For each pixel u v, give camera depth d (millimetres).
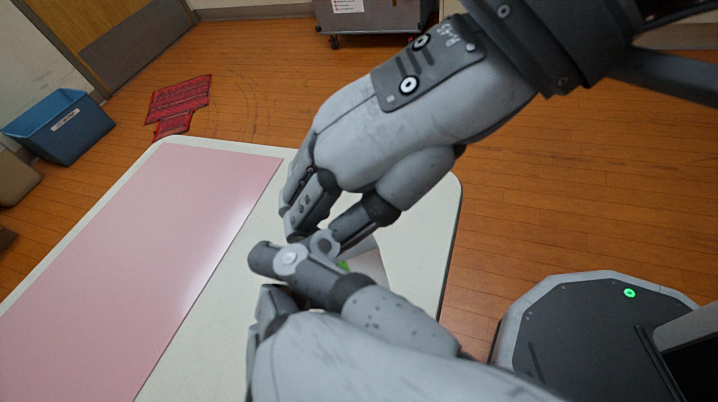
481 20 99
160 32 2629
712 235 1002
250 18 2761
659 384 623
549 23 87
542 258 1058
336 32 2024
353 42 2177
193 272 383
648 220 1068
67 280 412
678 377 599
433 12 2219
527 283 1020
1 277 1471
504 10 92
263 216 417
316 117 143
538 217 1149
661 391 617
